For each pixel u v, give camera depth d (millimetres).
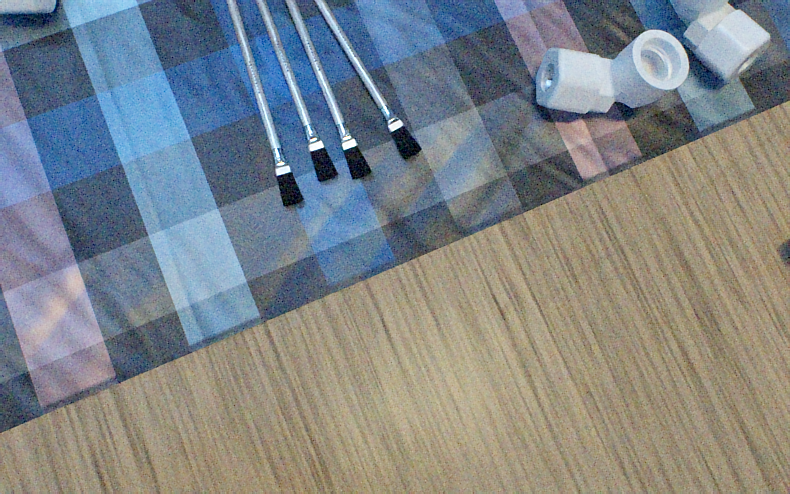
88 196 349
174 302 341
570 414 343
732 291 362
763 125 384
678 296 360
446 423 338
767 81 389
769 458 345
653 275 361
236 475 327
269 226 352
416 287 351
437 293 351
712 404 349
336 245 352
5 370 329
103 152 354
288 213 354
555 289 356
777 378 354
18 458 322
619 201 368
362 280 349
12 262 339
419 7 383
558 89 345
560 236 362
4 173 348
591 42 386
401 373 342
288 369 338
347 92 370
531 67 380
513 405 342
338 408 336
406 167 363
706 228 369
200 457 327
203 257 346
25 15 367
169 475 324
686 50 389
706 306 360
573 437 341
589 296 356
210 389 334
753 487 342
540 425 341
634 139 376
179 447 327
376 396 339
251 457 329
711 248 366
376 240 354
